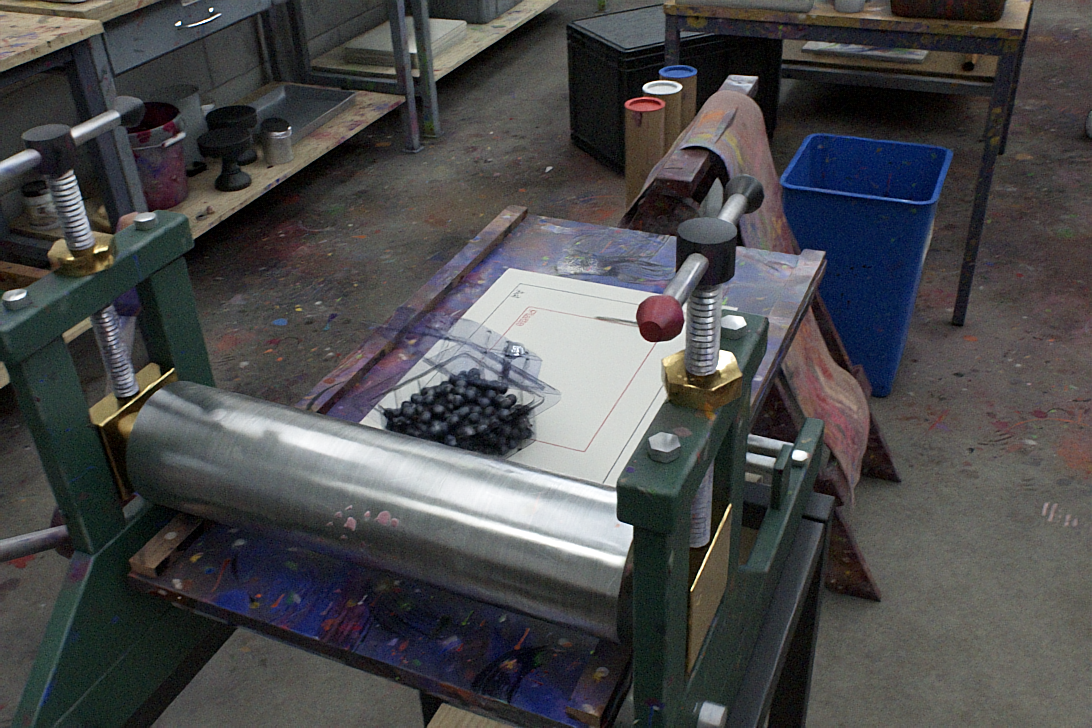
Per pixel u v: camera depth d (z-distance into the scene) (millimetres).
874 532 2082
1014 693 1750
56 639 832
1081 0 5012
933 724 1707
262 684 1838
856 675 1795
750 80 1927
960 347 2610
